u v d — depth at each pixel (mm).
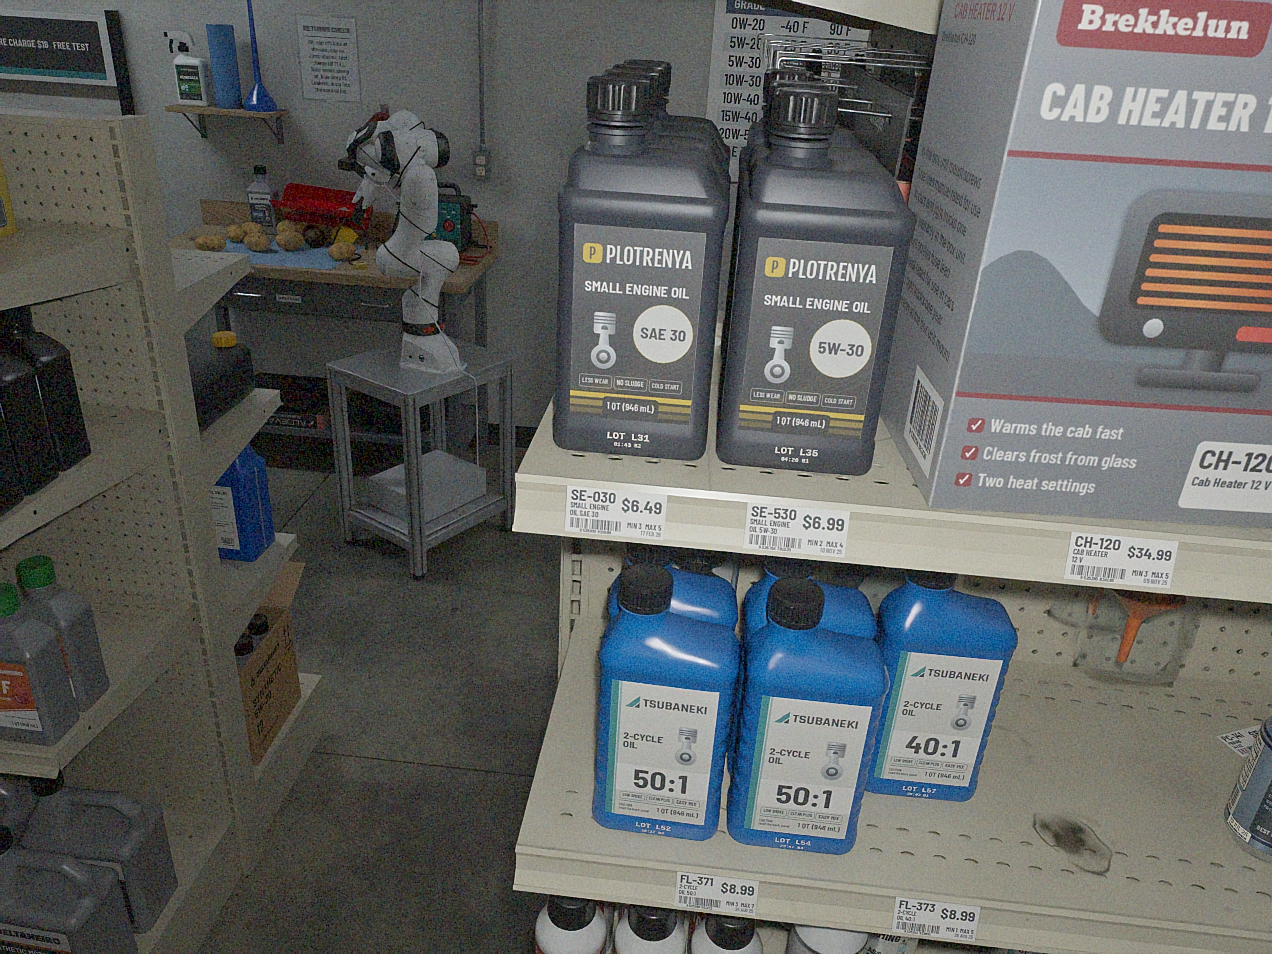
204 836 1975
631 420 637
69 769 2014
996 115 527
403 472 3322
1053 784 860
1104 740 917
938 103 636
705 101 3475
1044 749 901
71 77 3617
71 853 1681
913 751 809
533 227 3735
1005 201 522
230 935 1959
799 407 621
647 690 714
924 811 822
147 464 1586
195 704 1900
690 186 572
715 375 805
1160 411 573
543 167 3632
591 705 922
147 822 1730
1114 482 594
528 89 3516
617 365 621
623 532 616
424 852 2174
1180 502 599
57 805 1687
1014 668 1012
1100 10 480
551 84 3501
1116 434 580
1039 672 1008
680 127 721
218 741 1933
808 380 613
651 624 707
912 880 756
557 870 772
